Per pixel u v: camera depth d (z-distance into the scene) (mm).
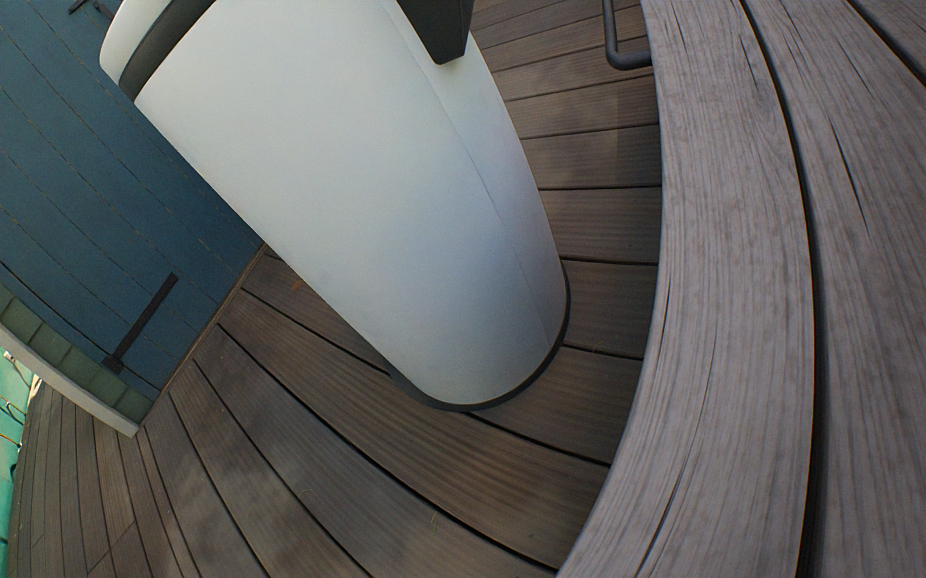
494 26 1103
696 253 72
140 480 833
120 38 258
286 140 265
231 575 462
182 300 1172
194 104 271
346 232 299
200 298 1202
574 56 714
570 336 391
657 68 129
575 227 491
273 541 483
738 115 66
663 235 91
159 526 658
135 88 297
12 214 937
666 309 75
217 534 560
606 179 483
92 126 1072
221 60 243
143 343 1096
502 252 312
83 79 1065
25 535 910
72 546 742
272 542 483
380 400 579
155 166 1162
